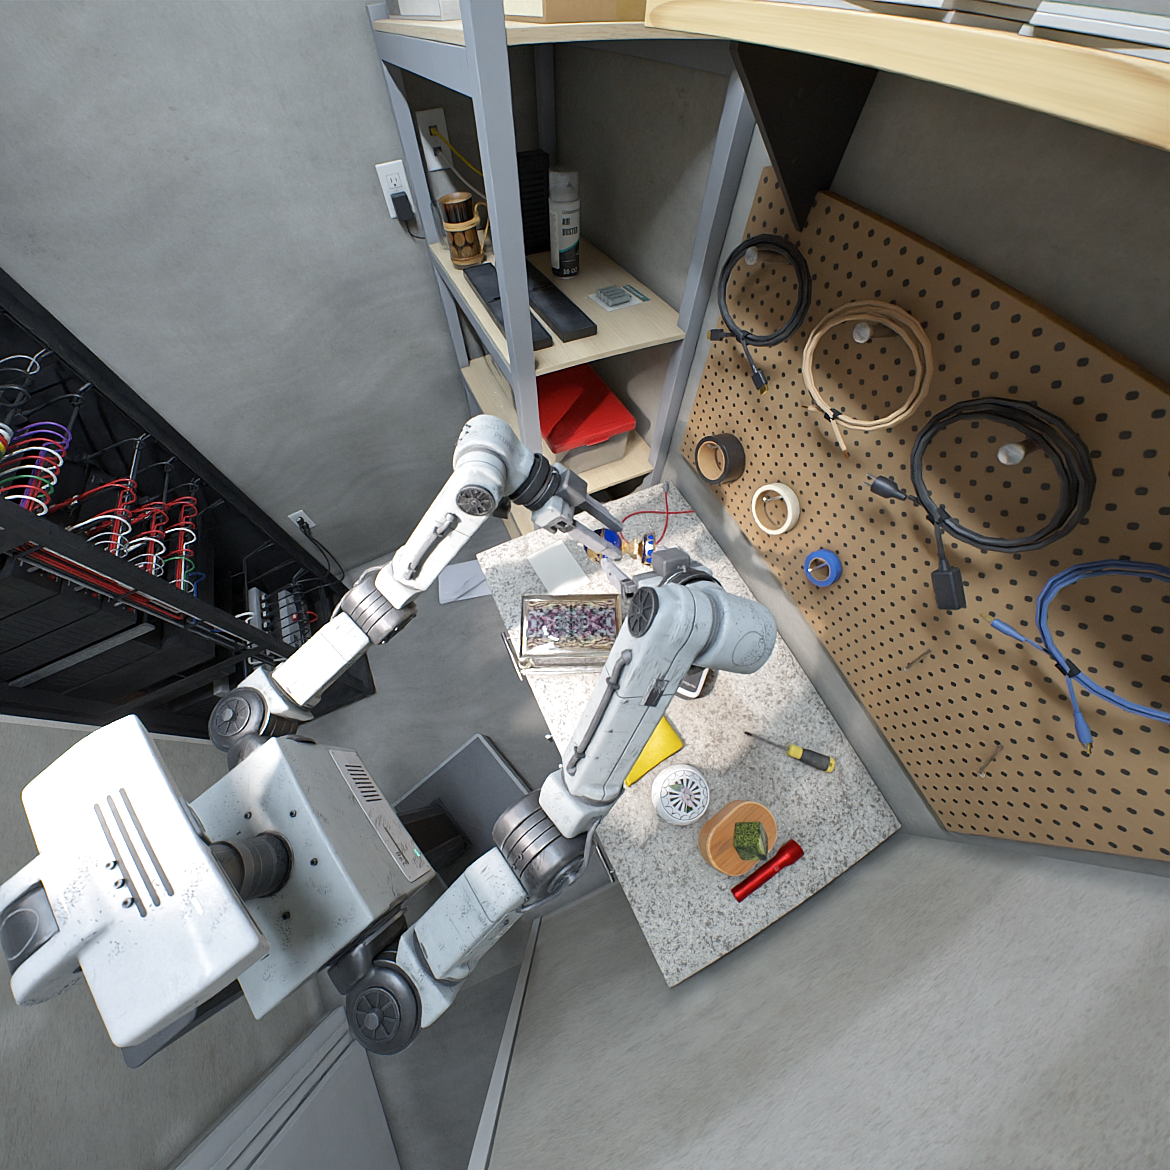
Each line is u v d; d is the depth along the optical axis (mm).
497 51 304
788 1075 366
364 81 661
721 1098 377
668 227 664
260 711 466
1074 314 271
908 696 570
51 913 179
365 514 1735
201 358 937
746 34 227
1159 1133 190
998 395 331
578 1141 397
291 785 404
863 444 494
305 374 1115
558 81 733
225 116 616
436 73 401
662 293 769
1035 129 244
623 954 812
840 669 731
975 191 292
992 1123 241
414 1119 1047
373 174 796
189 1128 682
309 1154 788
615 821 718
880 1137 271
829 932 556
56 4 437
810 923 602
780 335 493
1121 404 256
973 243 311
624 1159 354
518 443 455
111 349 817
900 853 645
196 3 497
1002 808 469
